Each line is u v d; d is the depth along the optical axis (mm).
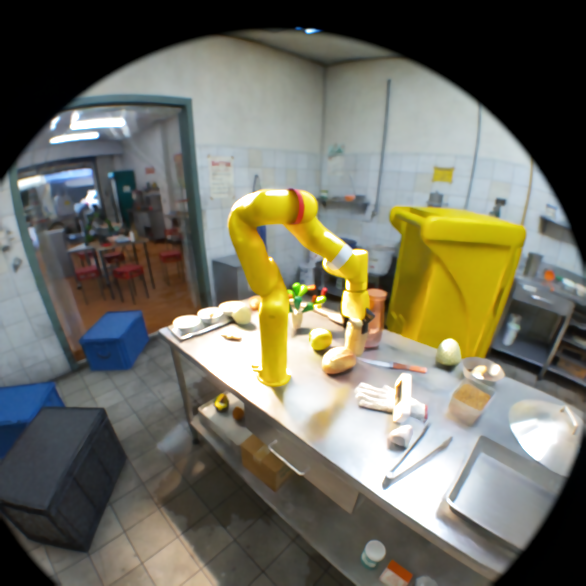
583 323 1912
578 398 2018
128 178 7655
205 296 3200
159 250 6612
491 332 1866
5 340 1941
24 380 2146
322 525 1151
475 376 939
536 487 610
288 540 1274
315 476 813
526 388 953
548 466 650
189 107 2224
